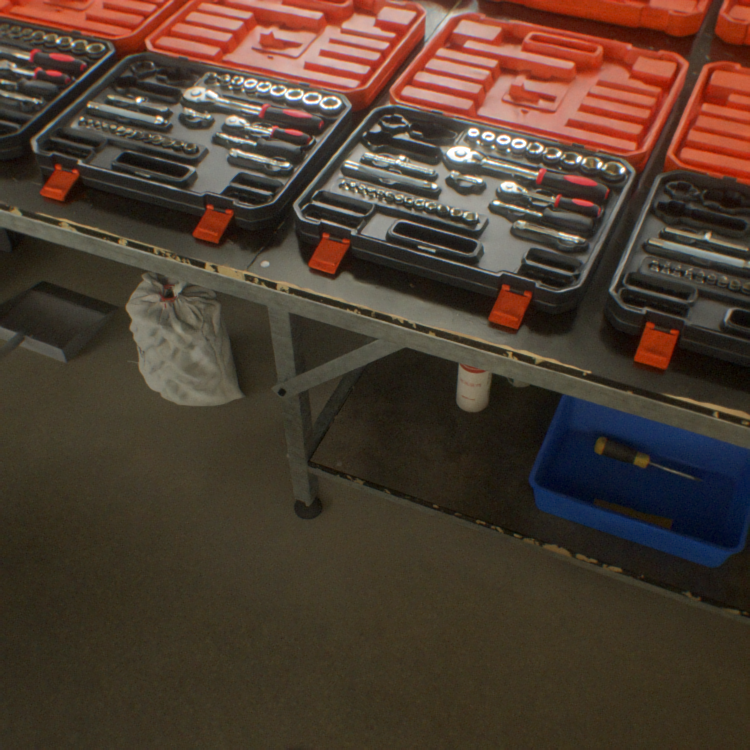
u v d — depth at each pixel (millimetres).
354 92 1629
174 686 1757
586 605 1850
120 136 1559
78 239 1494
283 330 1580
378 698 1734
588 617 1833
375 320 1345
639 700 1722
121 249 1468
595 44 1714
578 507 1685
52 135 1568
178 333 2011
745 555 1689
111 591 1890
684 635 1804
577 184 1436
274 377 2261
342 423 1906
